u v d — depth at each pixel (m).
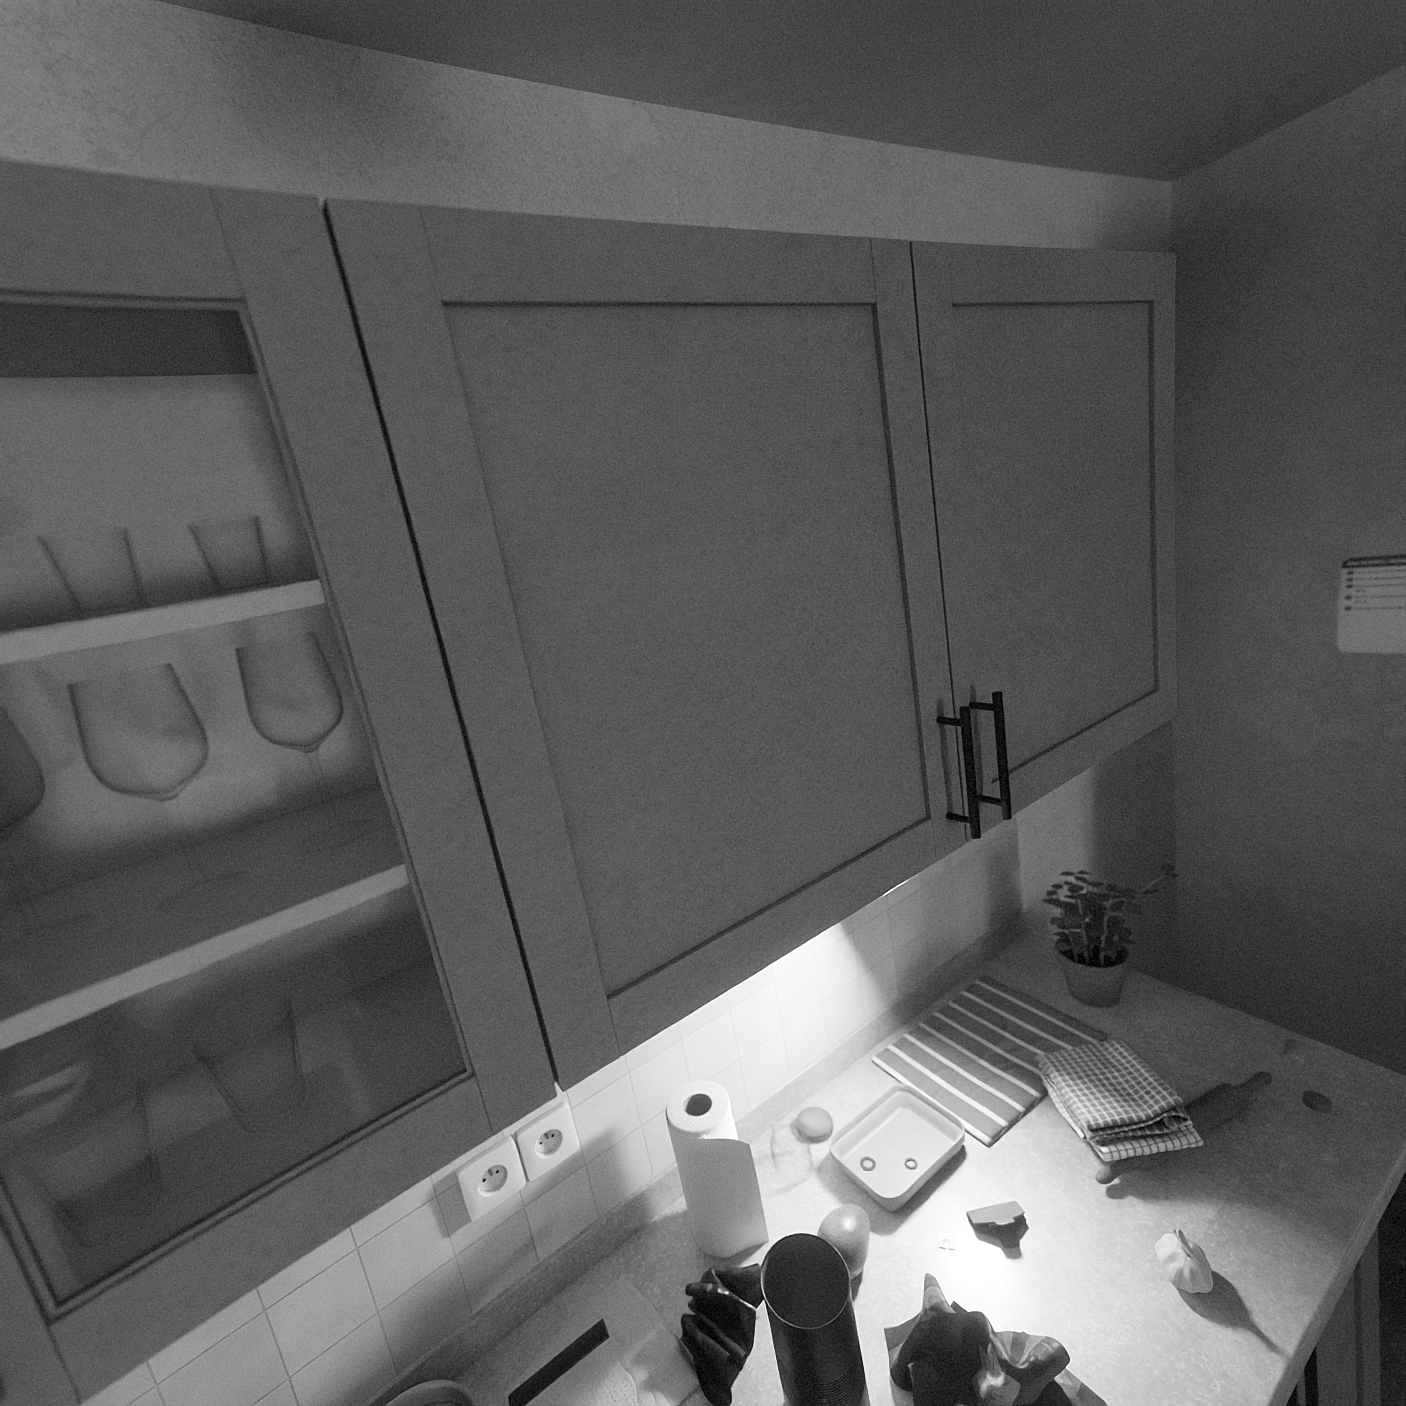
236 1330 0.814
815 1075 1.287
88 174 0.404
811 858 0.778
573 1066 0.631
